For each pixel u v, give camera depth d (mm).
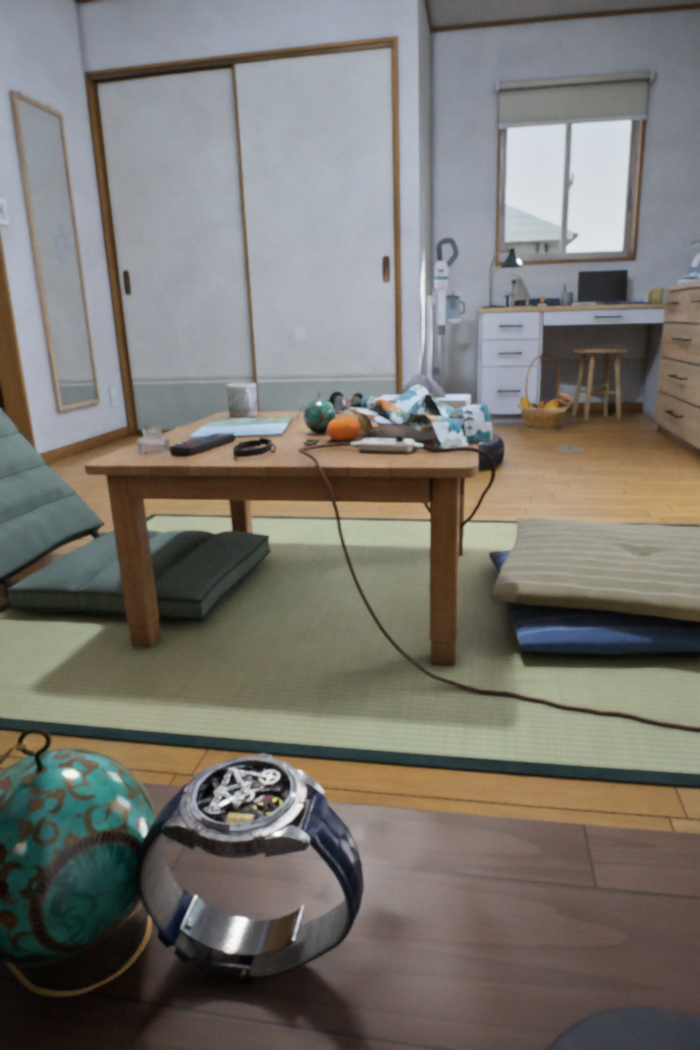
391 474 1162
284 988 236
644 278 4288
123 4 3492
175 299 3974
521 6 3805
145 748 1072
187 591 1486
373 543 2015
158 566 1622
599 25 3920
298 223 3688
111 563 1634
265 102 3532
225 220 3789
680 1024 208
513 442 3568
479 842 301
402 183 3524
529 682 1223
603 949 247
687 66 3903
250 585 1722
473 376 4659
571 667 1269
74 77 3537
